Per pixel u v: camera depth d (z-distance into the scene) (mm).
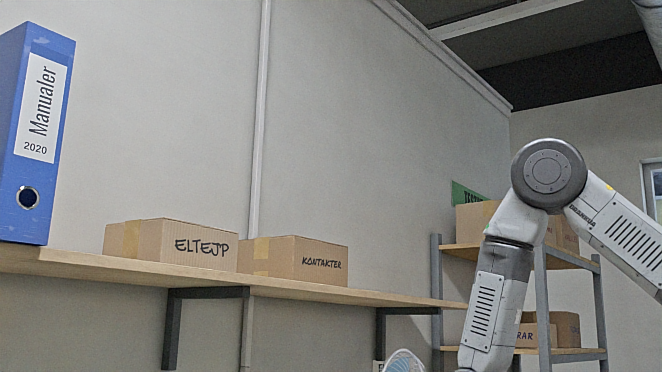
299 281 1332
